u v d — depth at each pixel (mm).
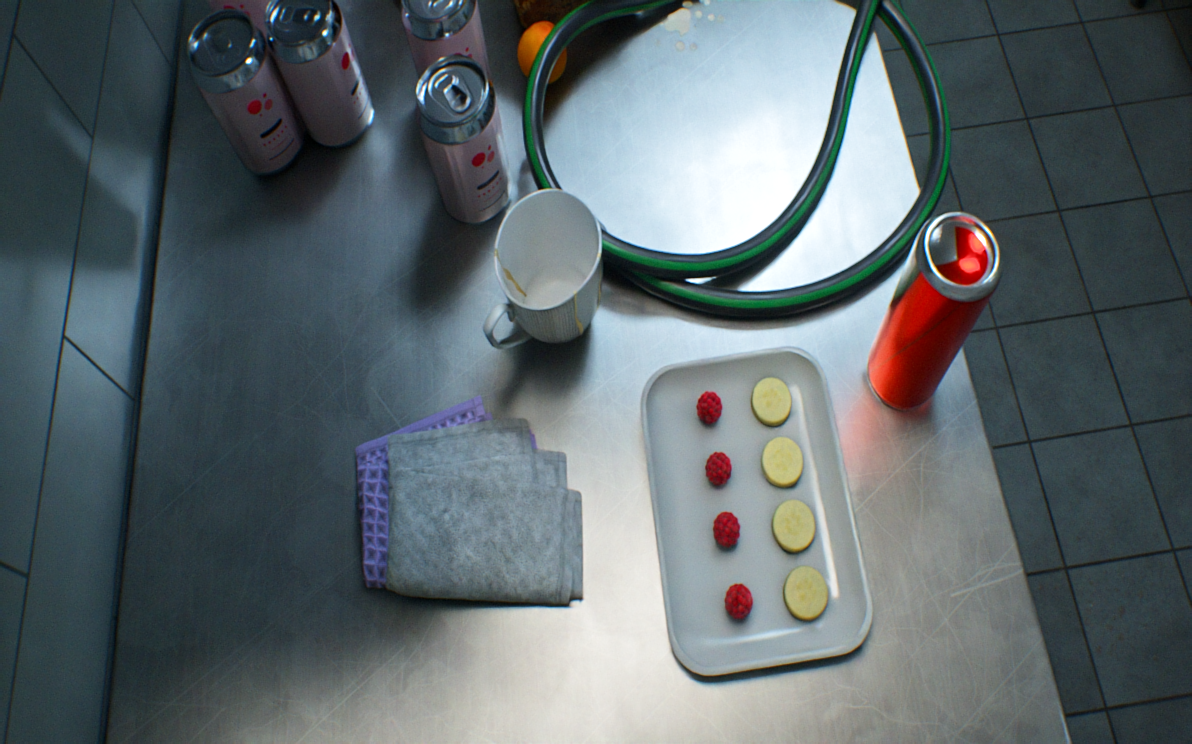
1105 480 1577
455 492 637
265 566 664
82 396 647
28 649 558
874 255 715
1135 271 1727
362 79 781
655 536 658
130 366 720
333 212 779
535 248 708
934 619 626
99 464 660
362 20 860
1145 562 1521
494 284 744
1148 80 1894
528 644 634
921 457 670
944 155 755
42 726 564
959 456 669
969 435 674
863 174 766
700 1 847
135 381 725
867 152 774
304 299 748
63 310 634
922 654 617
